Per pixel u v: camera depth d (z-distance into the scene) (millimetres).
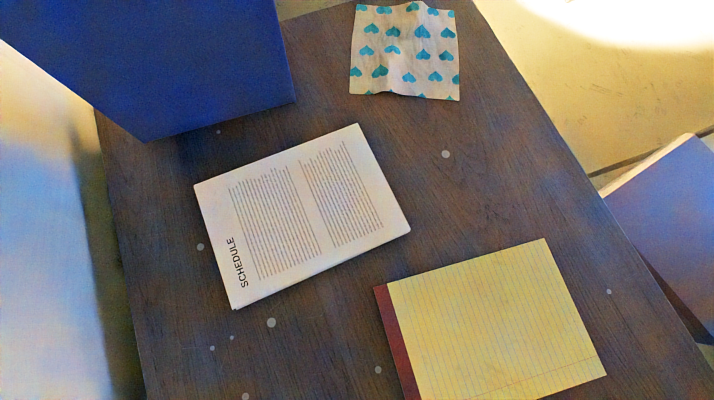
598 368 457
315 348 464
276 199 504
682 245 778
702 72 1507
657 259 767
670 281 752
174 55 402
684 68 1512
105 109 450
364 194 510
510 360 457
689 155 851
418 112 583
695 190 821
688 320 738
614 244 518
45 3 301
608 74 1493
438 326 469
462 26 643
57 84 582
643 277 503
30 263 401
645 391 456
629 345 474
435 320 471
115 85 416
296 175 517
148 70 411
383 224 496
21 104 481
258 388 448
